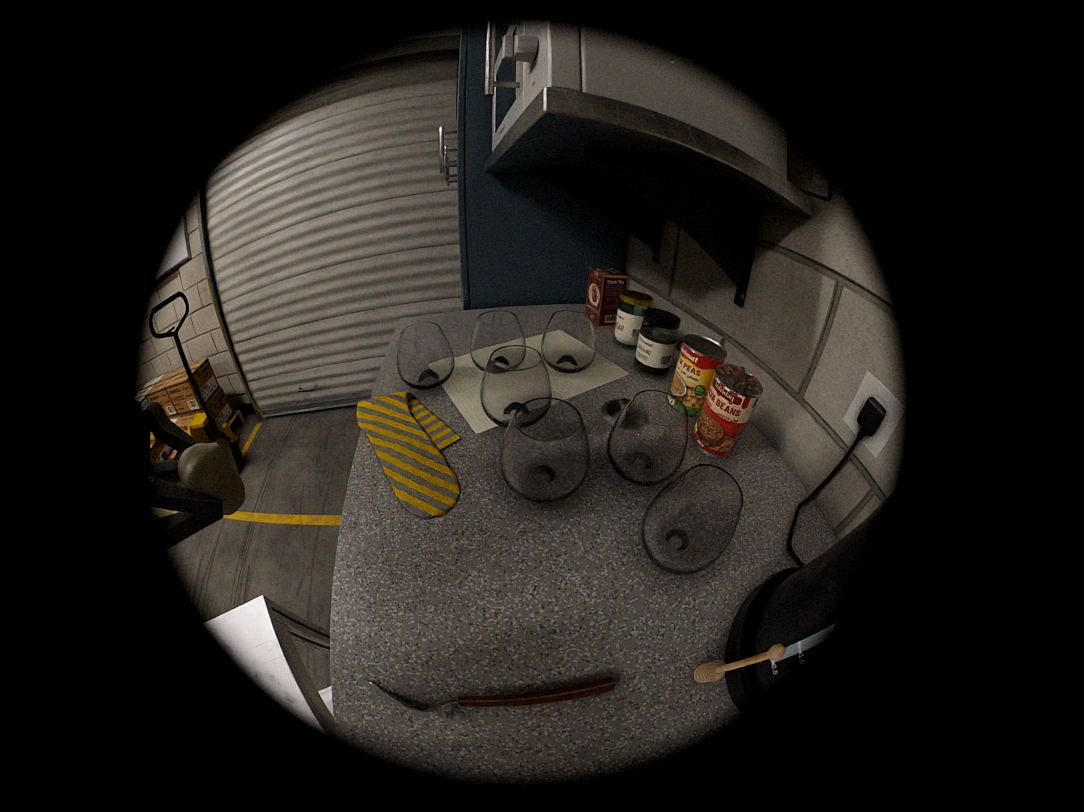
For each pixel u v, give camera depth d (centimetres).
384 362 56.3
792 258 28.2
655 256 64.1
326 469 146.0
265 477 135.0
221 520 103.4
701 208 31.4
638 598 22.6
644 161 26.9
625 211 56.3
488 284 76.1
